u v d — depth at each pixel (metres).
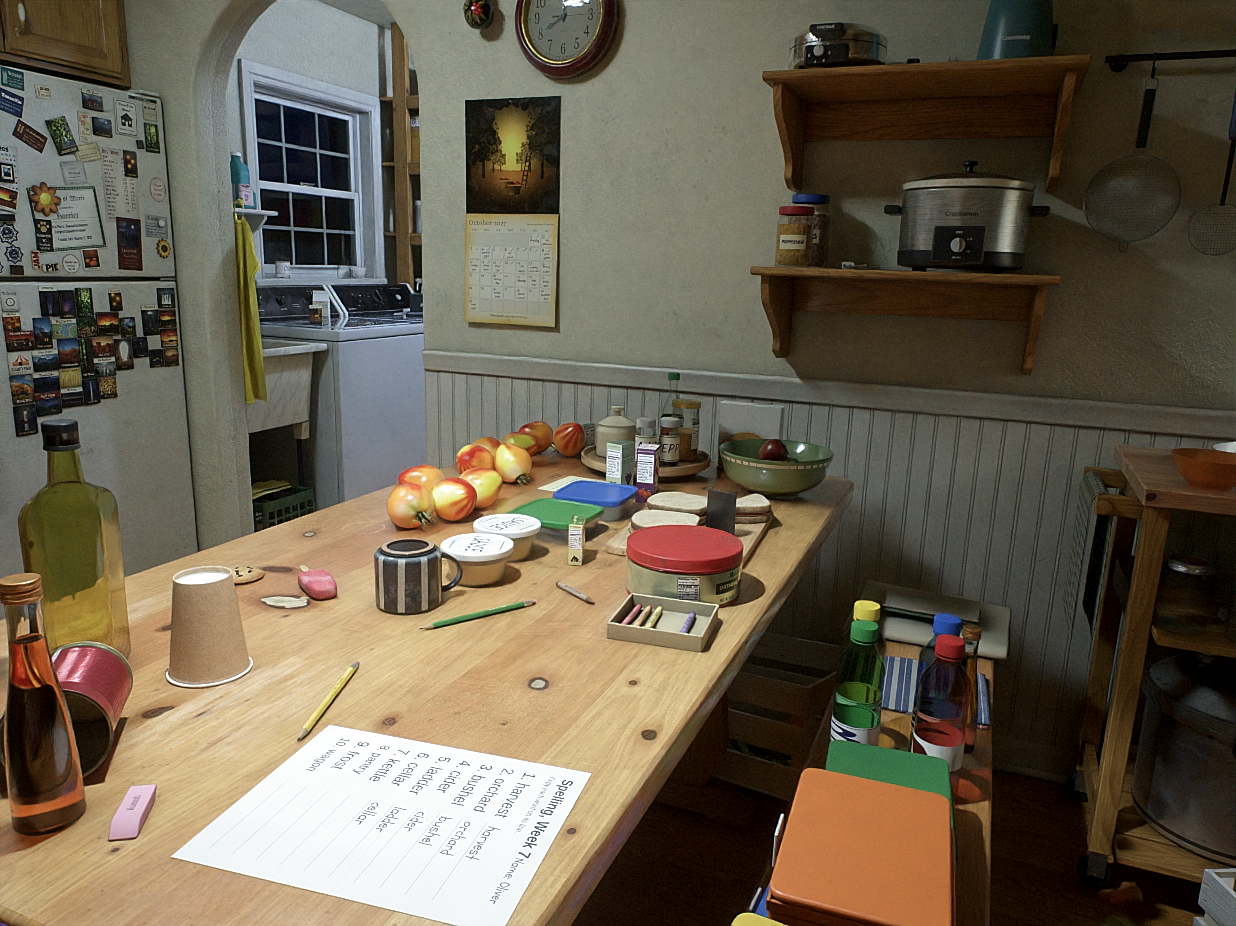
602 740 0.890
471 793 0.794
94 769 0.795
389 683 0.994
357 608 1.203
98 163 2.682
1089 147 1.920
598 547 1.494
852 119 2.074
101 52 2.781
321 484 3.825
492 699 0.966
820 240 2.061
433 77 2.486
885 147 2.076
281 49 4.261
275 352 3.374
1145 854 1.726
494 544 1.319
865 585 2.134
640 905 1.729
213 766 0.824
